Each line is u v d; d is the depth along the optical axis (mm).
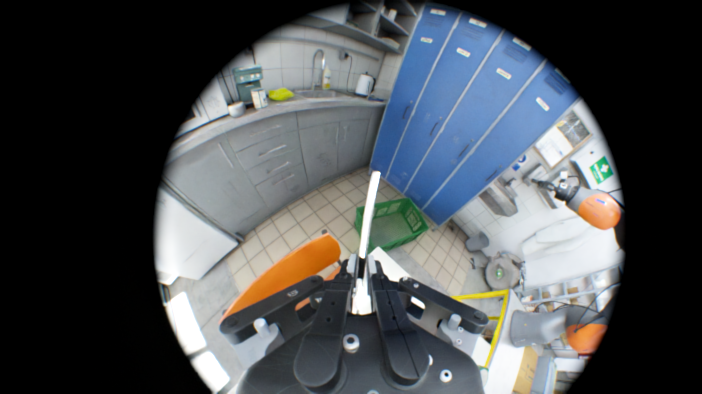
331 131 825
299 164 834
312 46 365
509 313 492
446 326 52
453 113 648
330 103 591
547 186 286
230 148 340
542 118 317
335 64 613
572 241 655
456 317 50
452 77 471
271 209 940
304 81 594
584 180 402
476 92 465
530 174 753
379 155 1312
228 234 633
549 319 307
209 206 387
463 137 725
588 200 158
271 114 387
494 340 424
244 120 298
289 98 481
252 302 211
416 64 503
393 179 1422
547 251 926
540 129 363
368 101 787
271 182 727
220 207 462
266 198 773
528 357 642
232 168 415
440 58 406
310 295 60
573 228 600
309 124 640
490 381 292
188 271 338
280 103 417
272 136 505
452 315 52
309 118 604
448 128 745
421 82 594
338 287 66
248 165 495
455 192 1058
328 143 901
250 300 203
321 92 730
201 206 337
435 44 341
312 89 667
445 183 1068
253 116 321
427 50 394
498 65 272
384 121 995
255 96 271
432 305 62
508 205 887
